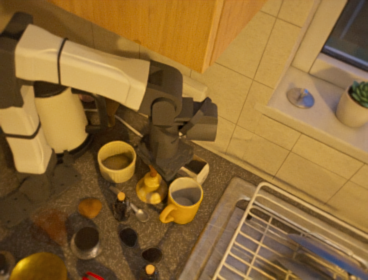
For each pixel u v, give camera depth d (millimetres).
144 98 496
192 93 796
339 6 707
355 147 713
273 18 610
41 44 452
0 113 534
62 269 642
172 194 808
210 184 886
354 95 695
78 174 837
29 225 751
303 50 812
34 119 583
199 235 793
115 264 726
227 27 380
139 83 480
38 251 720
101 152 837
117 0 372
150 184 798
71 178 827
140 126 976
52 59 452
